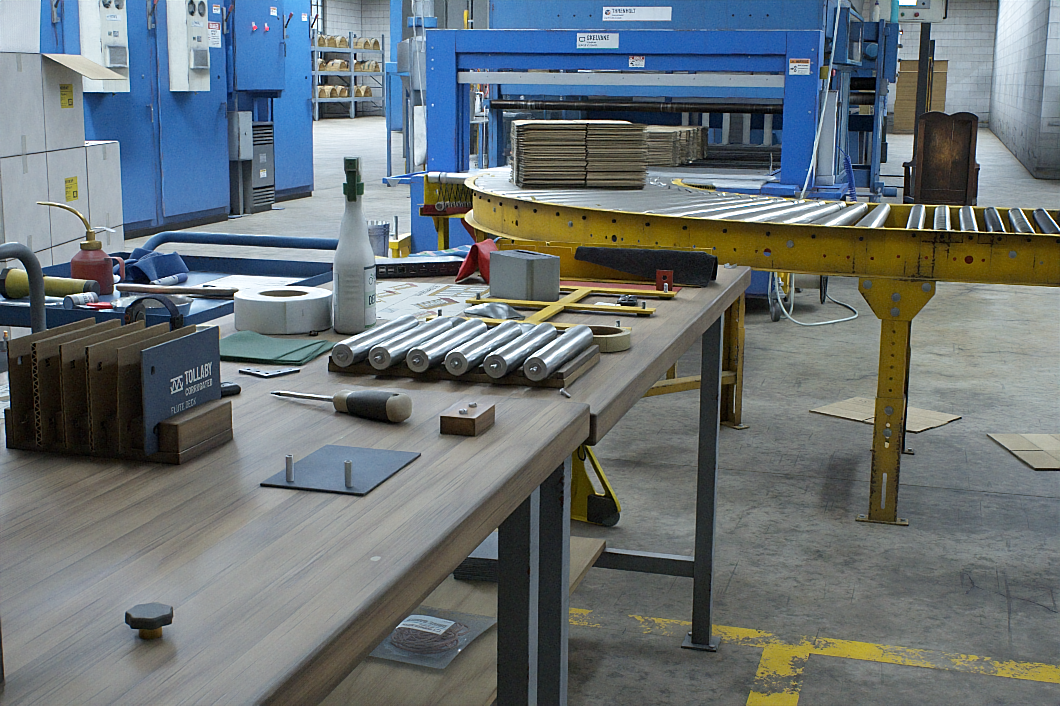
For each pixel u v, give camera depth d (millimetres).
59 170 5940
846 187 7782
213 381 1483
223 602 1023
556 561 1791
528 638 1657
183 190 11419
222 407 1457
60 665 912
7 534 1168
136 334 1442
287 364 1960
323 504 1260
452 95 8117
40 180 5733
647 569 3171
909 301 3929
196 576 1076
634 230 4332
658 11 9968
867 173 12777
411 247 8083
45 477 1334
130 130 10617
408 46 15804
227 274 3237
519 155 5203
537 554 1668
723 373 5134
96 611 1004
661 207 4501
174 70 11074
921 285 3912
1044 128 18562
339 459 1396
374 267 2203
